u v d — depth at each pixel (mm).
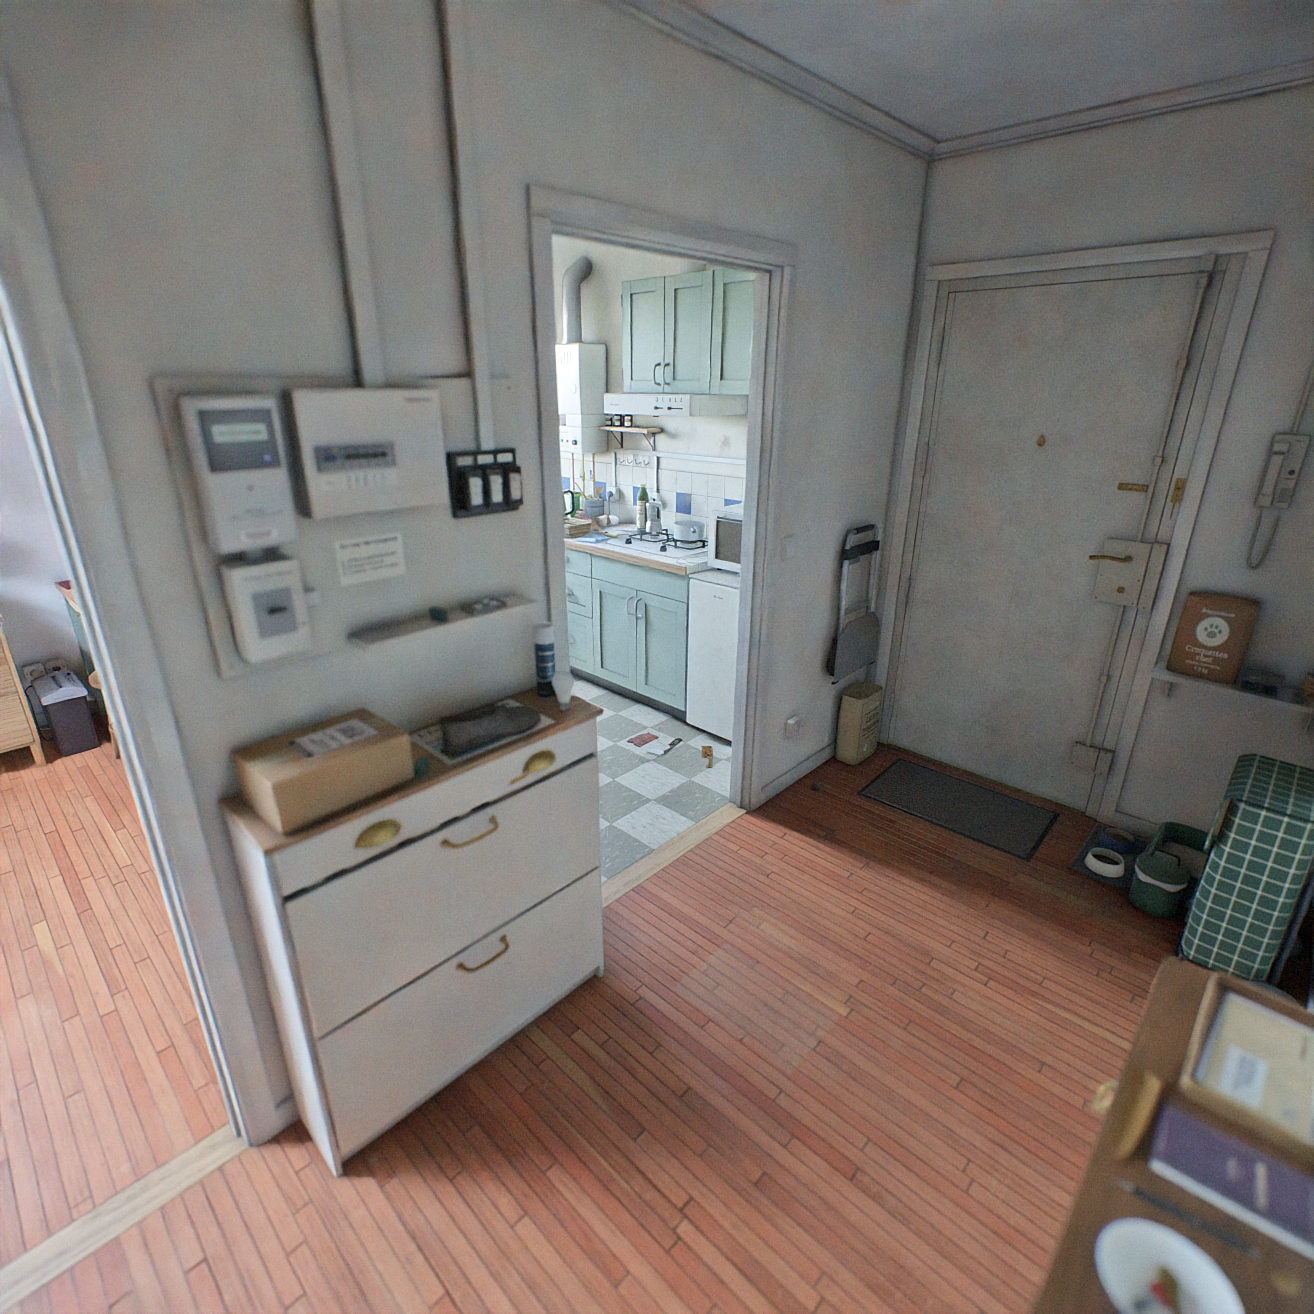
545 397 1769
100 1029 2020
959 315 2874
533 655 1971
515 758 1696
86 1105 1809
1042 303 2667
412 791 1502
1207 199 2285
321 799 1383
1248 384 2329
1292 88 2098
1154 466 2558
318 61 1249
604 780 3287
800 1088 1855
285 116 1251
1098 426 2644
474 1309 1412
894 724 3553
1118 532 2686
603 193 1762
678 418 4011
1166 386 2477
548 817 1829
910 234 2843
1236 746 2601
